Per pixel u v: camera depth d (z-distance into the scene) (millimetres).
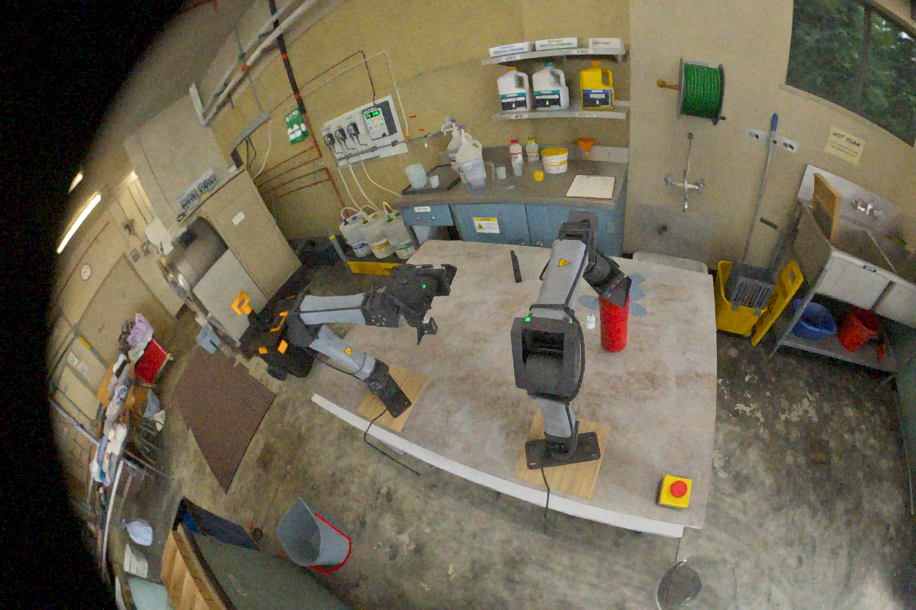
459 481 1446
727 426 1487
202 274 1490
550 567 1166
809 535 1033
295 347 1834
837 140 955
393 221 2216
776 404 1517
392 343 1049
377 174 2134
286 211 2783
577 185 1415
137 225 1670
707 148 1382
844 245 1300
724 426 1490
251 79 1209
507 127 1628
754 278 1576
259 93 1371
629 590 1065
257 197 1834
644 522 638
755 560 1037
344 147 1927
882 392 1402
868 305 1107
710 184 1552
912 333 1181
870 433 1262
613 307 733
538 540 1248
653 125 1388
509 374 926
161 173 1166
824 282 1161
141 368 1757
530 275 1202
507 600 1075
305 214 2756
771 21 632
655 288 1102
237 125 1665
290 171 2226
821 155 1080
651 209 1828
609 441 772
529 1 918
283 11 641
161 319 2796
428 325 673
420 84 1434
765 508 1183
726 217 1680
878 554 806
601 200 1302
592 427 789
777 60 798
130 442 1273
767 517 1153
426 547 1235
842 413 1393
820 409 1443
